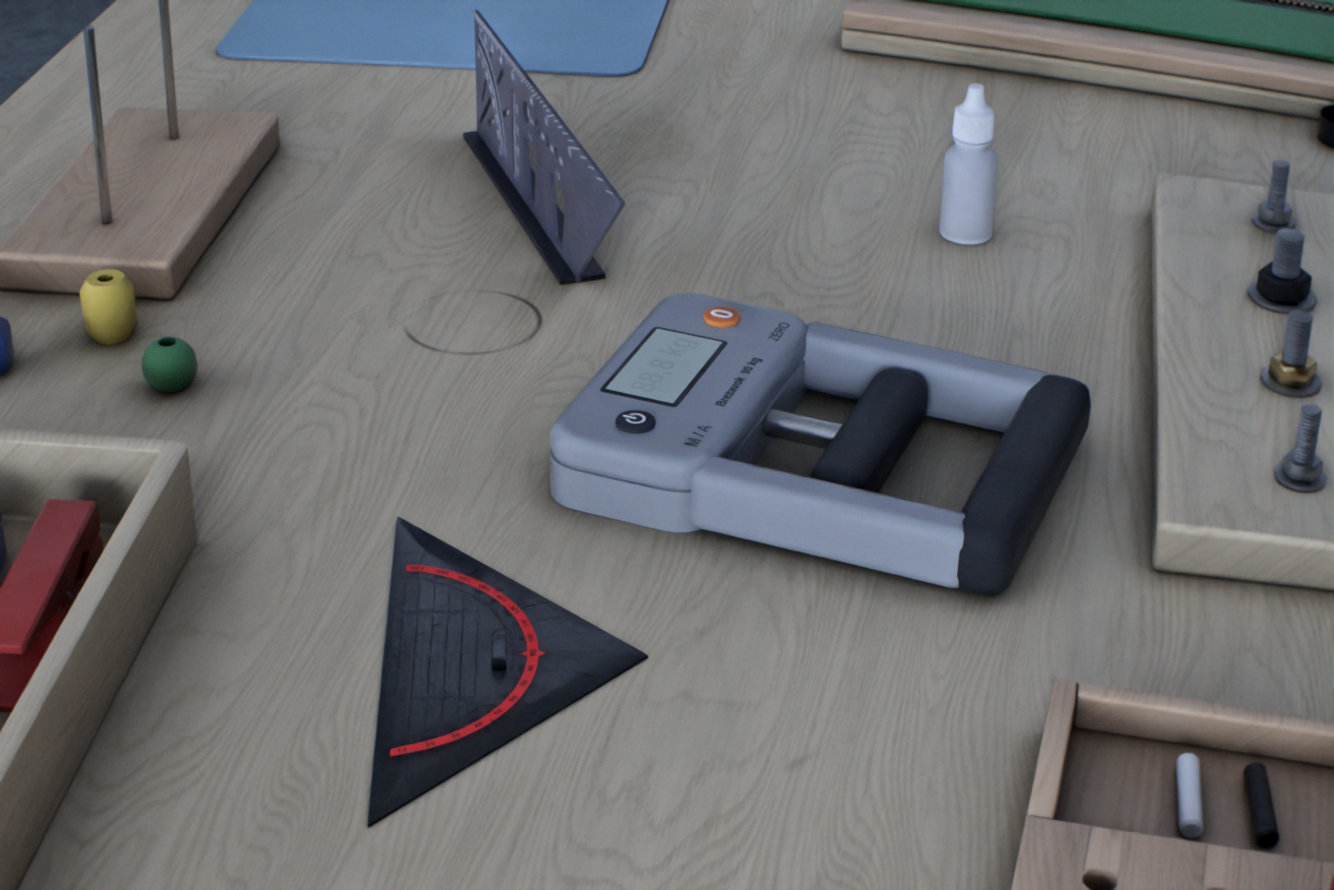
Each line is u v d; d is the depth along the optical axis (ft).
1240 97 3.880
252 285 3.342
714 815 2.422
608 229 3.160
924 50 4.003
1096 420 3.051
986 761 2.492
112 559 2.551
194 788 2.453
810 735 2.527
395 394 3.094
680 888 2.334
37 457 2.761
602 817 2.420
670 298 3.106
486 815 2.422
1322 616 2.704
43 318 3.272
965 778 2.469
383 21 4.141
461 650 2.633
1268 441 2.887
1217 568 2.751
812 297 3.312
